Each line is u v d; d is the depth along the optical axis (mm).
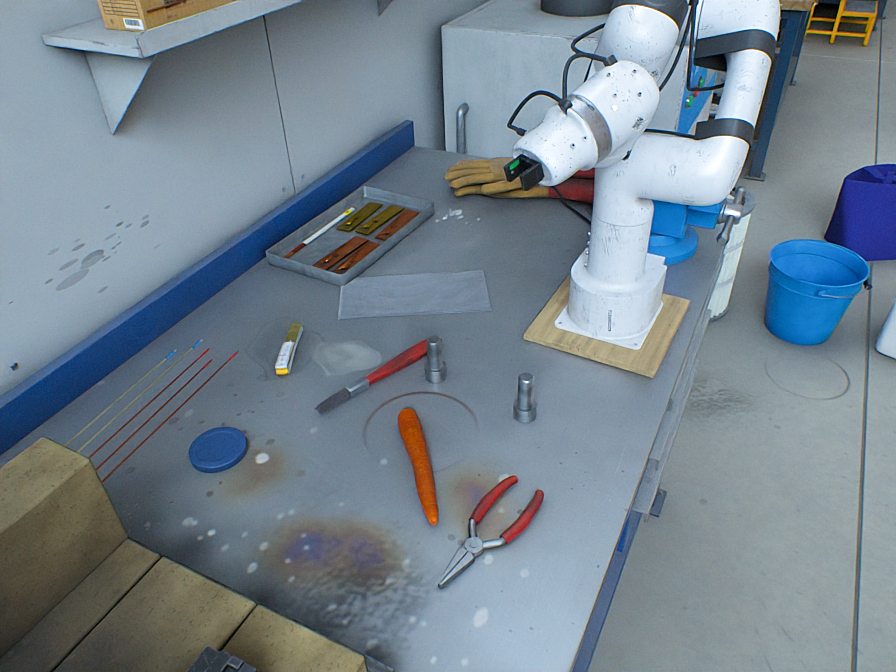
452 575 708
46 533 597
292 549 749
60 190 901
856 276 2280
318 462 848
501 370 974
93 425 913
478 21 1627
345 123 1431
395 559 734
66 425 915
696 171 833
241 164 1188
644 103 716
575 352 991
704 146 835
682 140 854
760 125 3438
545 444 859
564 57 1513
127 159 981
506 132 1676
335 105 1385
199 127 1084
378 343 1033
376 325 1069
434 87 1733
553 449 852
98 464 857
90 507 632
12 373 904
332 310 1105
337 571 725
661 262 1023
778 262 2385
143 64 847
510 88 1609
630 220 907
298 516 784
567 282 1125
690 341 1014
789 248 2378
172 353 985
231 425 904
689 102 1513
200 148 1097
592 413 900
